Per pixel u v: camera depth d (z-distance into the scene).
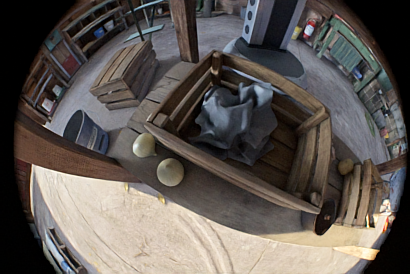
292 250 0.414
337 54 0.678
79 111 0.395
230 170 0.174
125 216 0.476
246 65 0.264
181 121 0.312
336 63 1.048
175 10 0.234
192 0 0.208
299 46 1.062
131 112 0.657
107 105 0.605
